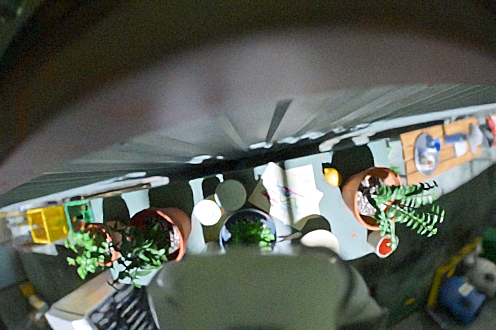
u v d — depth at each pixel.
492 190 1.020
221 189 0.515
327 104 0.246
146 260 0.407
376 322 0.086
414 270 1.256
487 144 0.734
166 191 0.660
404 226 1.291
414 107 0.311
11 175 0.090
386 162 0.564
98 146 0.106
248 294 0.057
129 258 0.407
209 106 0.090
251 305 0.056
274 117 0.264
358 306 0.100
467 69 0.051
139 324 1.067
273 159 1.440
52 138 0.066
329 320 0.051
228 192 0.513
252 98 0.091
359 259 1.351
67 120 0.057
